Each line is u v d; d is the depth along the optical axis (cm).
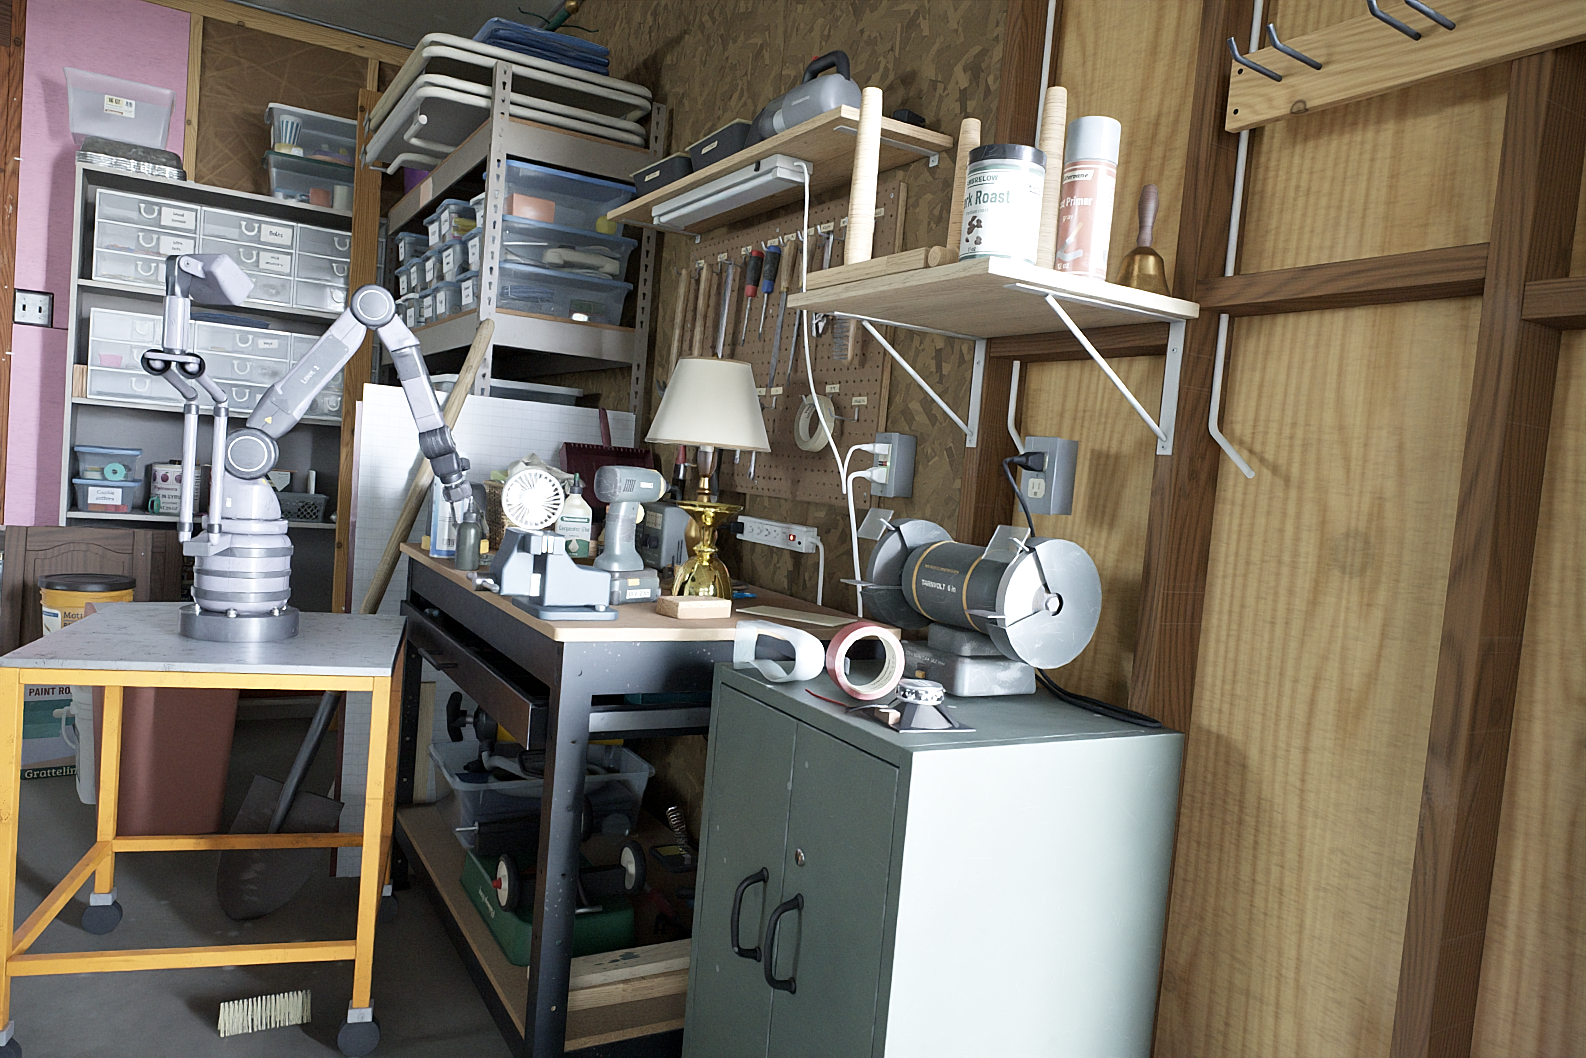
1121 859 136.0
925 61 196.7
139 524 397.8
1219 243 144.0
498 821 218.9
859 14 216.8
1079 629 143.8
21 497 380.3
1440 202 123.7
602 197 307.2
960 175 169.3
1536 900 111.8
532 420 283.1
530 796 247.2
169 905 241.5
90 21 377.3
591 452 287.5
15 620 342.6
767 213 246.8
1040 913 129.7
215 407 178.4
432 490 247.7
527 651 173.2
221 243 383.7
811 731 136.0
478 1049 195.0
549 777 159.9
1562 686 110.7
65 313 381.6
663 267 298.1
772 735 144.5
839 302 154.5
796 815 138.2
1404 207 127.3
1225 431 147.4
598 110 310.3
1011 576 138.5
